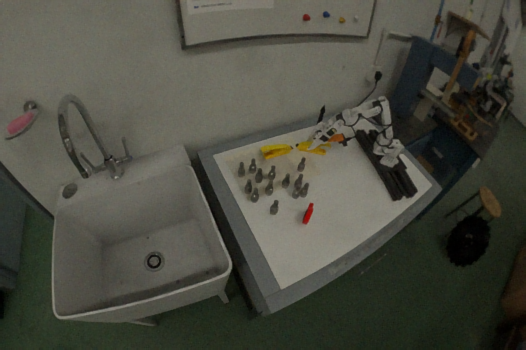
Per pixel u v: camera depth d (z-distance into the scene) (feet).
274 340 3.252
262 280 1.656
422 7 1.980
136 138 2.337
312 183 2.256
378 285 3.591
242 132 2.865
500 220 3.552
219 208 2.318
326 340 3.093
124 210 2.494
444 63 1.908
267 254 1.801
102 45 1.498
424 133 2.896
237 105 2.511
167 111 2.242
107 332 3.397
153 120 2.257
